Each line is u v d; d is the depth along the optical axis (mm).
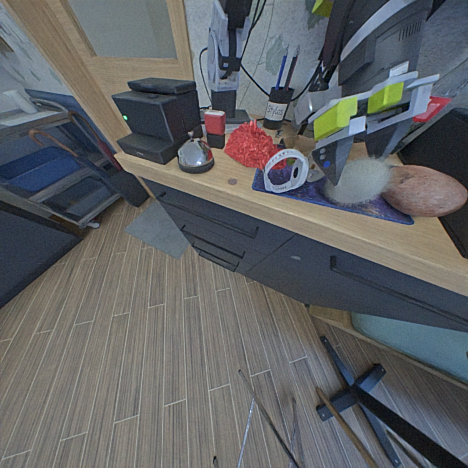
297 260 347
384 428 638
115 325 866
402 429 478
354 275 230
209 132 262
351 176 152
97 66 662
